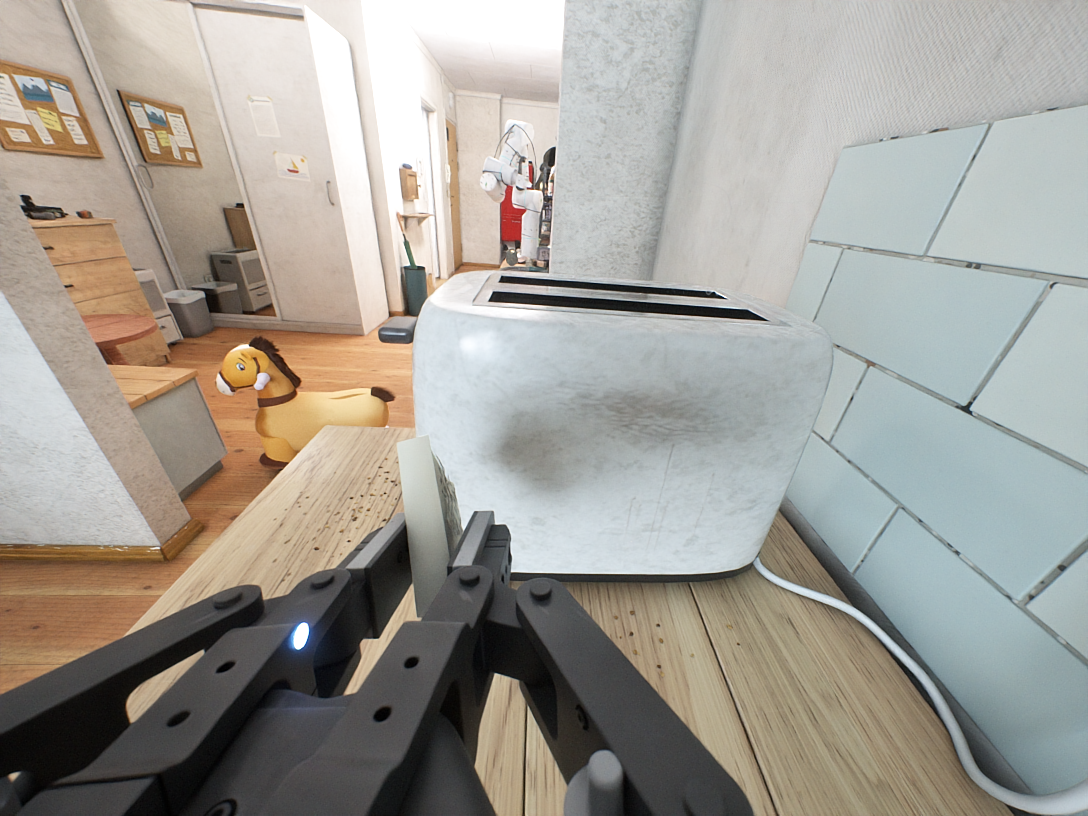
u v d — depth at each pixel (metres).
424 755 0.055
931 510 0.240
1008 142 0.209
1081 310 0.178
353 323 3.205
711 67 0.608
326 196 2.747
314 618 0.082
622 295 0.255
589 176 0.778
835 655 0.246
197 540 1.317
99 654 0.073
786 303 0.388
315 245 2.900
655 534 0.251
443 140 5.031
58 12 2.184
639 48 0.685
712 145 0.592
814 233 0.353
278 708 0.063
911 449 0.255
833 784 0.189
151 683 0.204
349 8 2.689
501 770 0.184
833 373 0.324
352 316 3.176
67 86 2.232
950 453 0.231
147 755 0.050
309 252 2.922
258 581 0.260
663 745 0.055
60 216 1.939
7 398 0.951
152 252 2.775
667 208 0.789
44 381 0.934
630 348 0.192
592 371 0.195
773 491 0.247
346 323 3.202
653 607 0.266
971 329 0.223
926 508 0.244
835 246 0.329
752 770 0.192
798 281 0.372
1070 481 0.179
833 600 0.274
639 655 0.237
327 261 2.960
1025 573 0.194
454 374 0.197
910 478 0.255
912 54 0.275
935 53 0.258
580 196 0.795
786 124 0.414
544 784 0.181
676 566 0.267
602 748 0.057
